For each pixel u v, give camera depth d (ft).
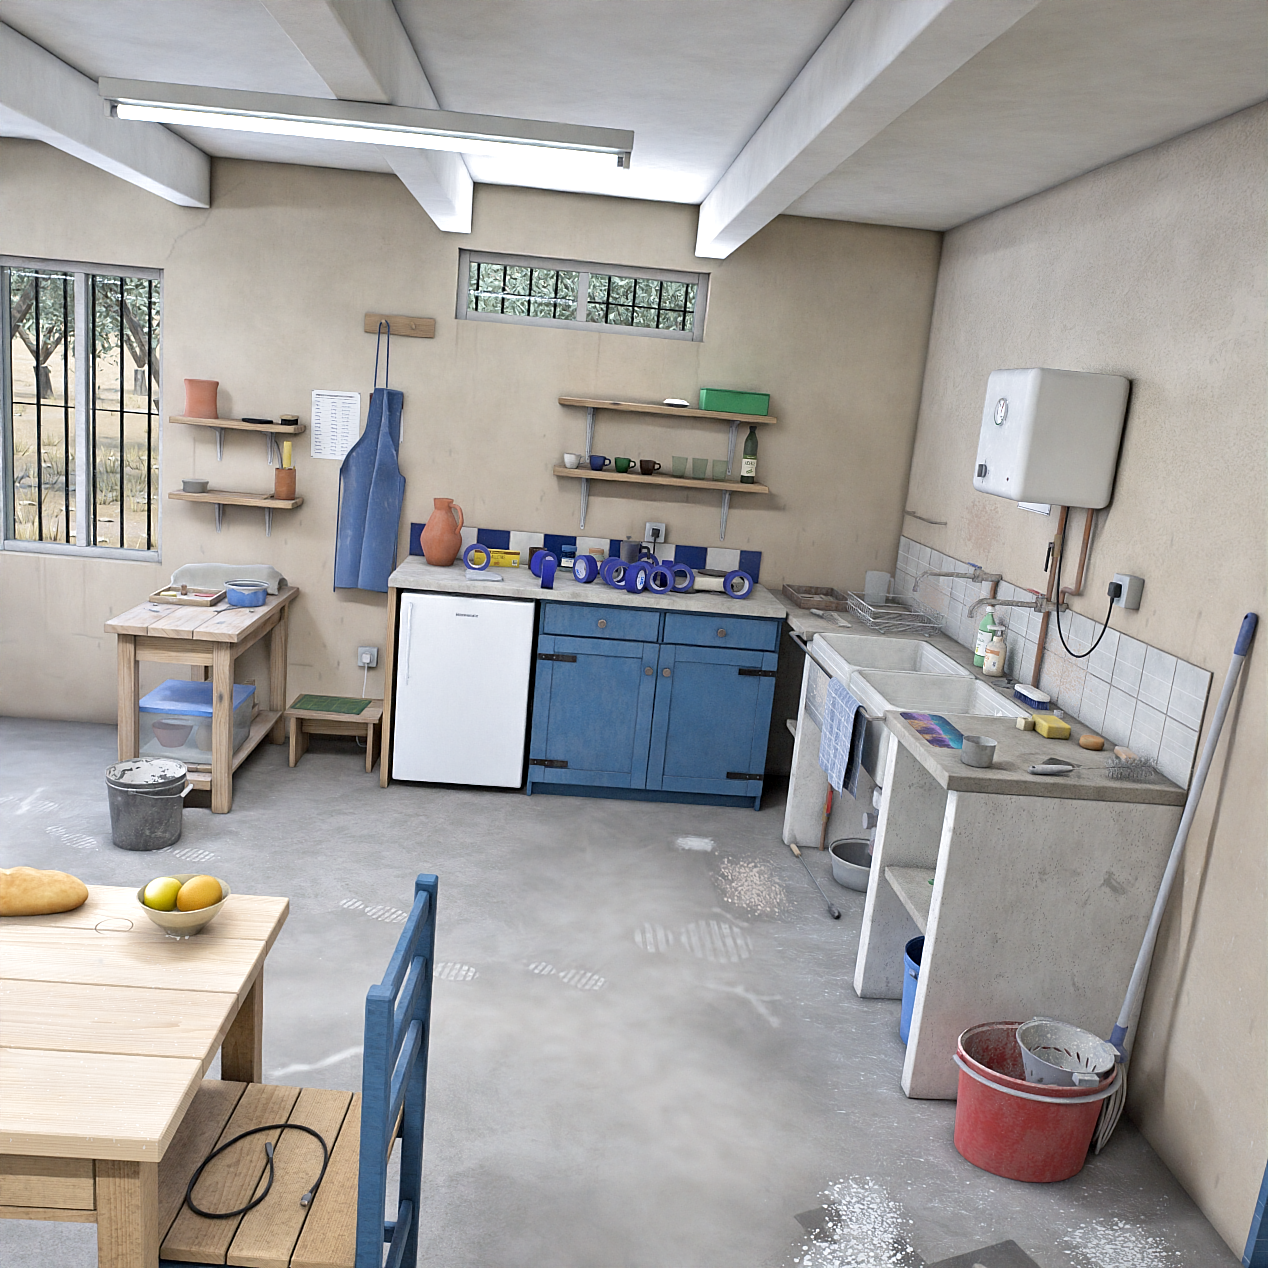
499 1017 10.070
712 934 12.021
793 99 9.210
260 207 15.474
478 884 12.698
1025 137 10.400
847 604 15.568
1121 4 6.964
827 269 16.044
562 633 15.056
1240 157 8.865
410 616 14.728
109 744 16.042
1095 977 9.252
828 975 11.366
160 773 13.319
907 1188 8.297
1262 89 8.316
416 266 15.749
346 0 6.662
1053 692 11.417
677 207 15.759
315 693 16.990
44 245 15.431
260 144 14.155
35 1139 4.489
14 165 15.190
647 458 16.490
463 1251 7.304
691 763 15.551
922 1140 8.873
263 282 15.688
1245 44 7.427
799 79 9.012
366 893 12.222
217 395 15.984
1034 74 8.525
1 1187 4.671
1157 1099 9.018
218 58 10.215
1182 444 9.421
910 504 16.604
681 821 15.159
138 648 13.548
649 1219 7.749
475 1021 9.971
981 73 8.631
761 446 16.538
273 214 15.502
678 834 14.698
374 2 7.514
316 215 15.535
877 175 12.685
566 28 8.495
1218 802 8.538
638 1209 7.835
